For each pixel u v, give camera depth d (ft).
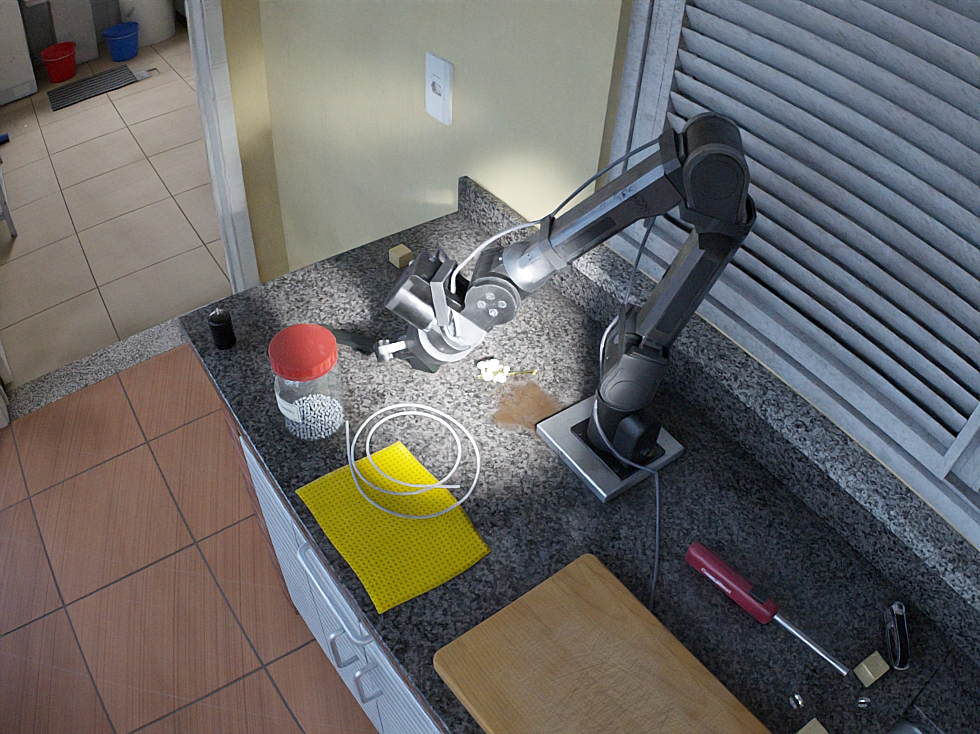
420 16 4.011
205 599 5.606
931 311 2.312
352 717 5.011
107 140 11.154
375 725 4.634
